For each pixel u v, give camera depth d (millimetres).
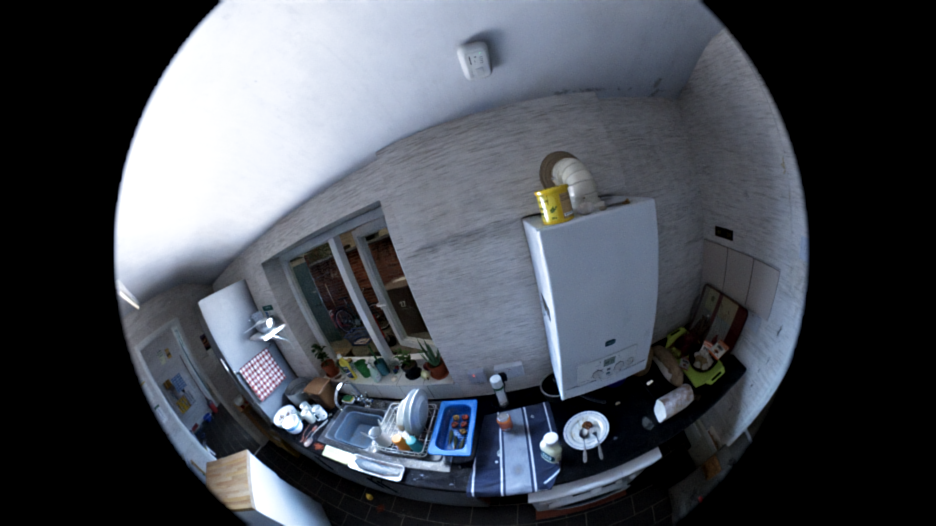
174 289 790
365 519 583
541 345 934
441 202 784
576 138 652
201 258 854
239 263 1160
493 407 953
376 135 676
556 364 695
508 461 604
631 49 331
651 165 650
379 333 1320
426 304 954
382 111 576
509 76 526
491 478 538
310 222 938
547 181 707
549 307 628
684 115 508
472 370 1012
